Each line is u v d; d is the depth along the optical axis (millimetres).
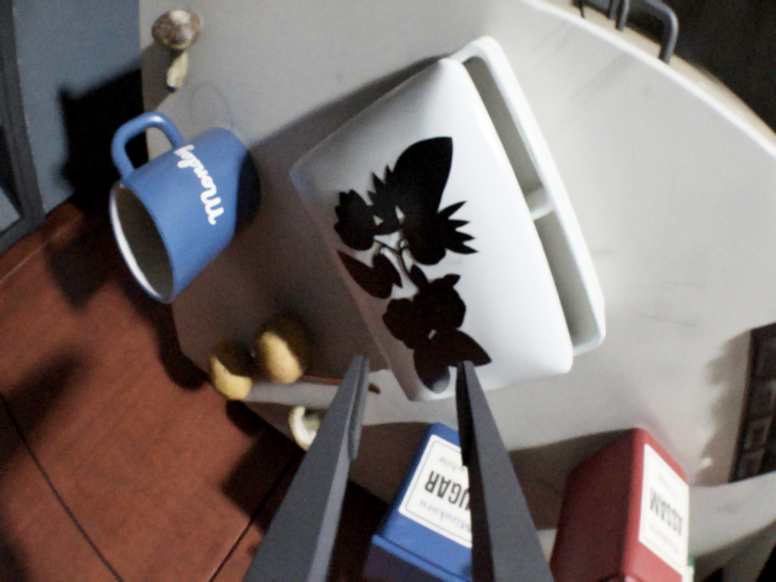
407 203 193
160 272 283
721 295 170
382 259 214
